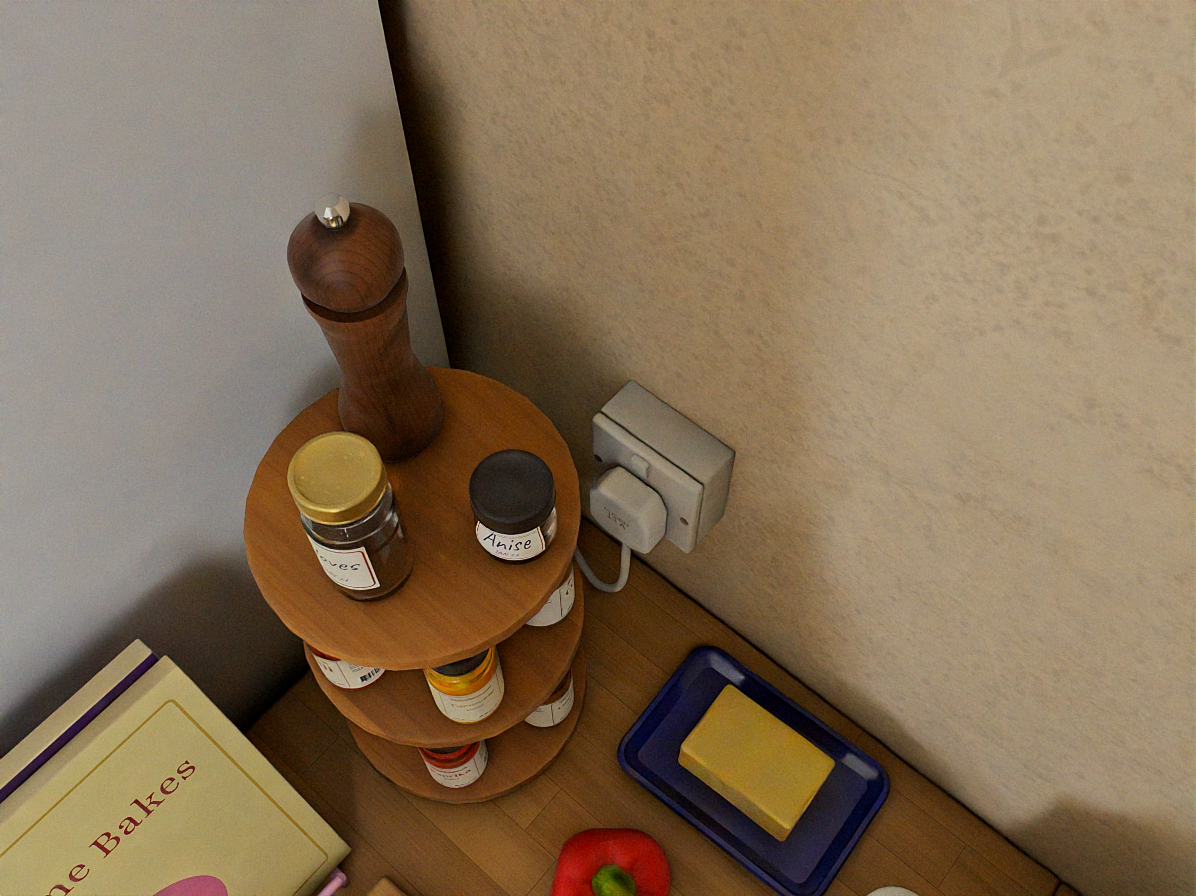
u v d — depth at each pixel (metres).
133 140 0.493
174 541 0.684
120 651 0.705
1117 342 0.445
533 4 0.547
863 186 0.481
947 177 0.447
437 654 0.577
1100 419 0.480
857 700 0.844
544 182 0.650
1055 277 0.444
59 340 0.525
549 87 0.584
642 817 0.832
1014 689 0.679
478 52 0.606
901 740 0.839
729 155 0.526
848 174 0.482
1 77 0.429
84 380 0.551
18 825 0.599
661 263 0.625
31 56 0.434
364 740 0.831
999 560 0.599
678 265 0.615
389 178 0.647
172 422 0.620
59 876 0.630
